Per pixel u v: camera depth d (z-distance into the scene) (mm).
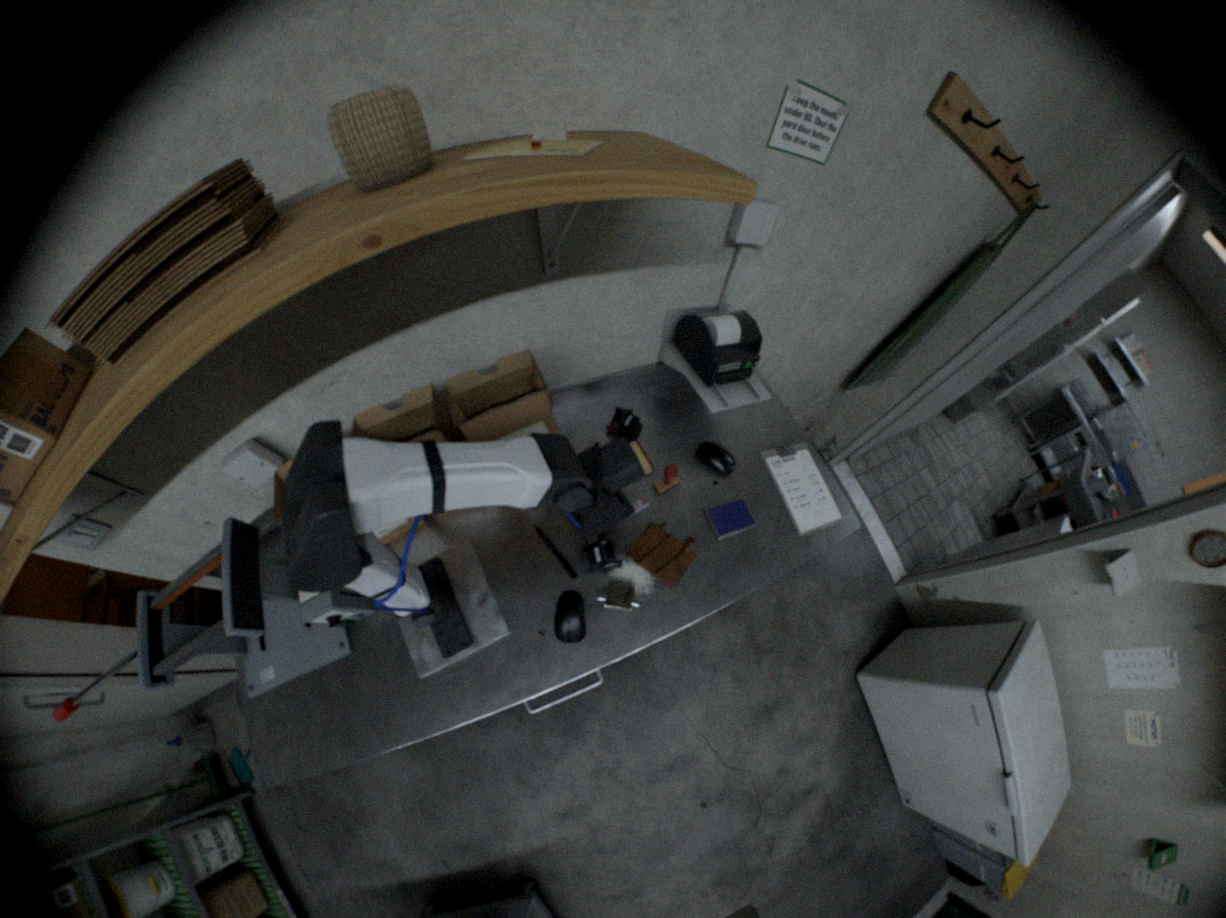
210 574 396
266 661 422
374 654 490
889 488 1910
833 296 633
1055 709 695
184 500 255
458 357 434
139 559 224
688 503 661
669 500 657
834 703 1450
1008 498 2222
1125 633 476
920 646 1298
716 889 1100
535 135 150
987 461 2306
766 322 672
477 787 1136
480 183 113
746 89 166
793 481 711
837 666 1509
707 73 145
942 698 935
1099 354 1420
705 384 594
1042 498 1572
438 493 219
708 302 552
